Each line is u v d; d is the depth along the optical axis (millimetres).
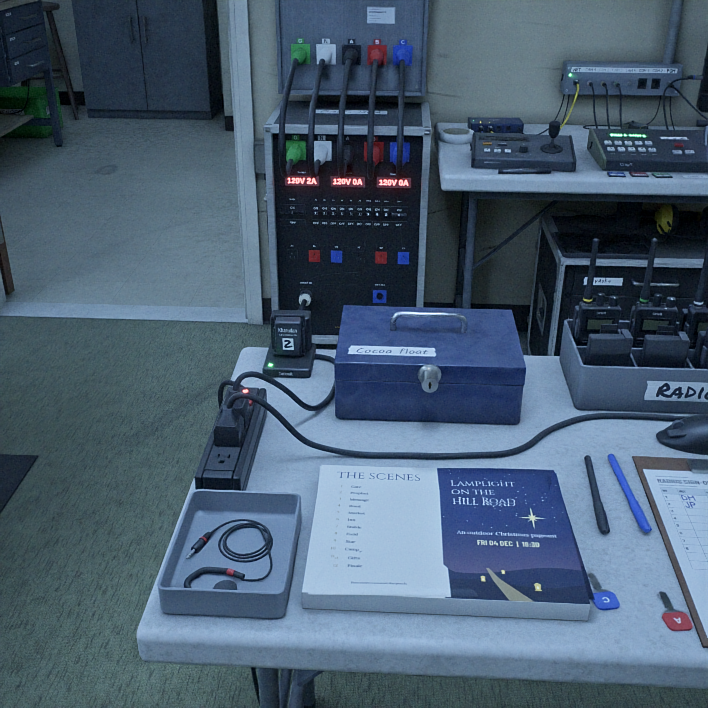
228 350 2951
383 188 2536
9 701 1656
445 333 1207
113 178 4769
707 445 1094
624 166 2252
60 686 1688
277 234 2620
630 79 2625
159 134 5670
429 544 912
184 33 5779
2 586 1933
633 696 1672
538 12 2609
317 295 2705
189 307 3252
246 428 1078
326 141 2480
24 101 5460
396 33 2504
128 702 1655
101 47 5851
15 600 1894
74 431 2497
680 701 1662
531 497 985
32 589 1925
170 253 3760
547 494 990
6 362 2868
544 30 2631
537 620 846
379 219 2579
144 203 4378
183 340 3017
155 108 6019
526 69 2686
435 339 1190
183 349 2956
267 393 1234
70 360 2882
